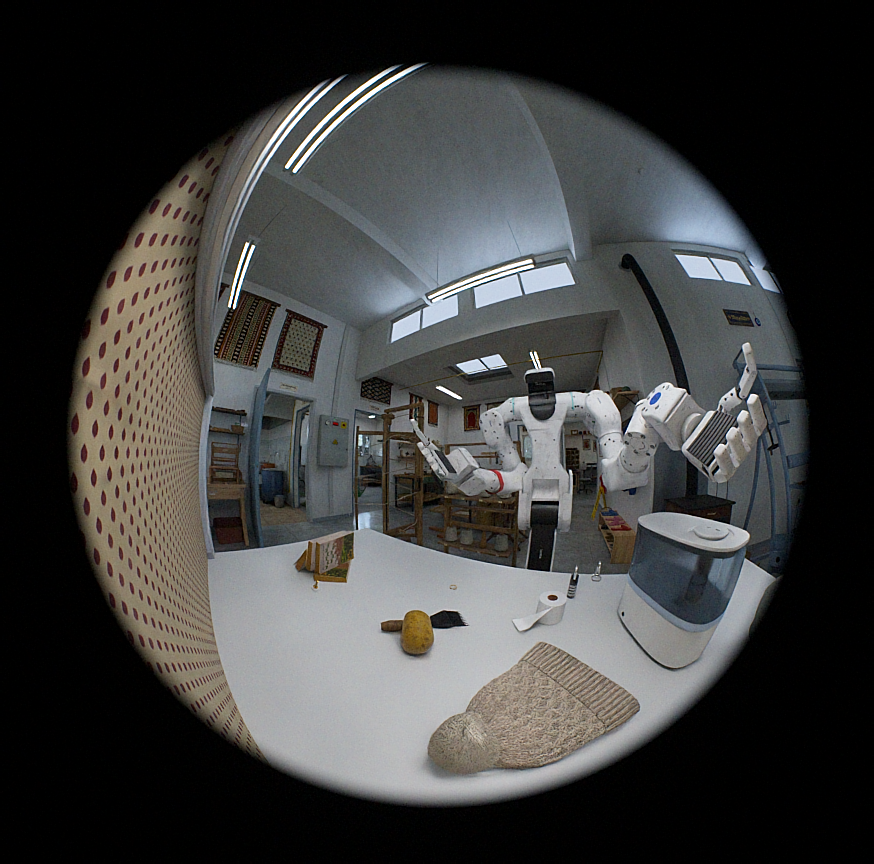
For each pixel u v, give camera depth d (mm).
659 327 1227
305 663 182
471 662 240
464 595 482
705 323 833
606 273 1529
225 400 1950
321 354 3311
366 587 497
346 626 318
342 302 3076
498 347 3219
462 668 226
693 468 888
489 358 4244
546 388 767
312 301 2893
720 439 94
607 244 1451
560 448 4899
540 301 2031
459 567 657
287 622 272
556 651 206
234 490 1621
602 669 141
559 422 716
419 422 2182
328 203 1107
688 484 918
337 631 295
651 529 243
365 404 4175
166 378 105
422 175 1050
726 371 727
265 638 199
